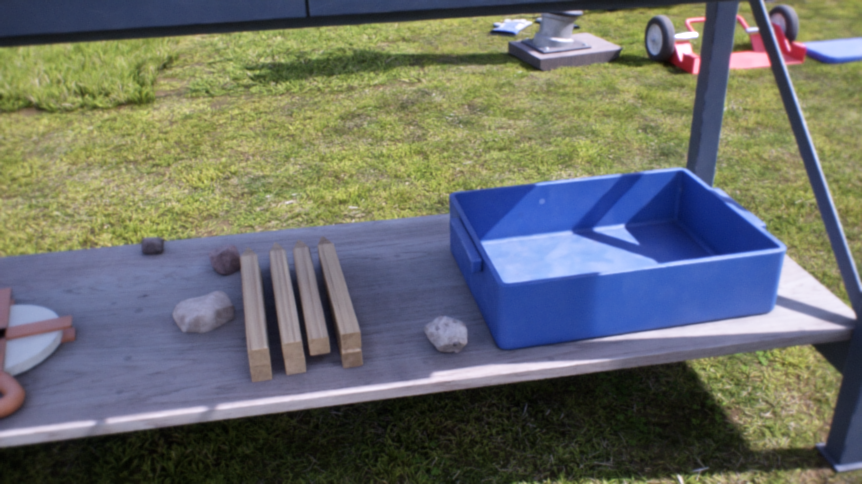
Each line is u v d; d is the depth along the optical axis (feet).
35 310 3.772
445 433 4.059
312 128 8.029
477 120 8.213
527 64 9.942
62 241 6.064
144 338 3.654
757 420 4.061
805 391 4.255
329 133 7.950
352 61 10.168
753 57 9.977
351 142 7.775
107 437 4.096
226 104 8.938
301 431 4.080
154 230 6.116
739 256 3.511
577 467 3.823
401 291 3.961
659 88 9.004
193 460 3.893
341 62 10.206
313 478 3.791
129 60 10.110
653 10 12.577
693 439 3.955
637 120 8.122
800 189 6.542
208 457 3.948
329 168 7.196
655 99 8.674
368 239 4.462
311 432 4.085
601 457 3.878
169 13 2.383
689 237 4.328
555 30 9.902
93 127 8.278
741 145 7.443
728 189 6.585
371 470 3.841
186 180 7.047
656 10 12.438
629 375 4.439
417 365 3.420
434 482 3.745
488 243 4.324
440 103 8.749
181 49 11.205
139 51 10.694
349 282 4.051
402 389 3.311
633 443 3.937
